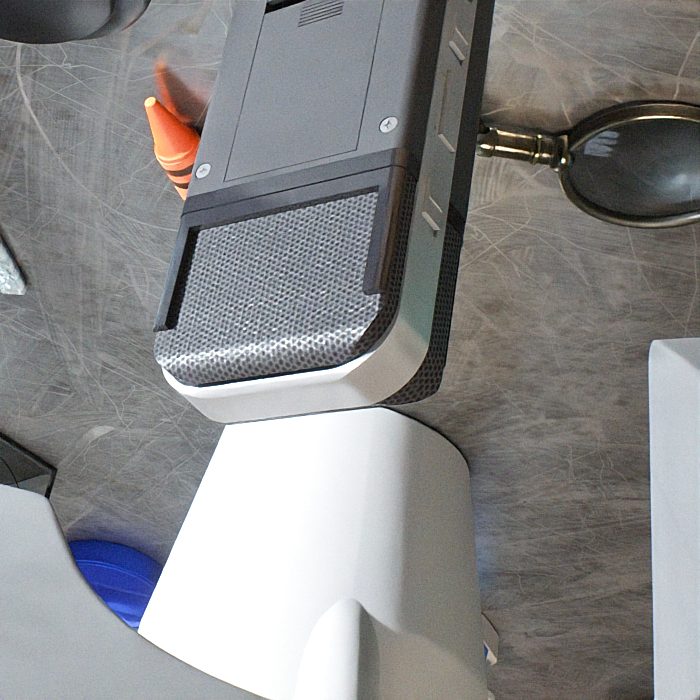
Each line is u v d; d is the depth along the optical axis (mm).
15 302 562
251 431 567
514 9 379
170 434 620
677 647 144
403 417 557
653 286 458
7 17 401
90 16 397
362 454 542
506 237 457
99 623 90
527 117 411
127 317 551
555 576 640
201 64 426
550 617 675
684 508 135
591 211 426
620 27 376
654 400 145
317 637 491
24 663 87
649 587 626
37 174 491
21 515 113
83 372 594
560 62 391
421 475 544
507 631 700
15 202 507
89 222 506
